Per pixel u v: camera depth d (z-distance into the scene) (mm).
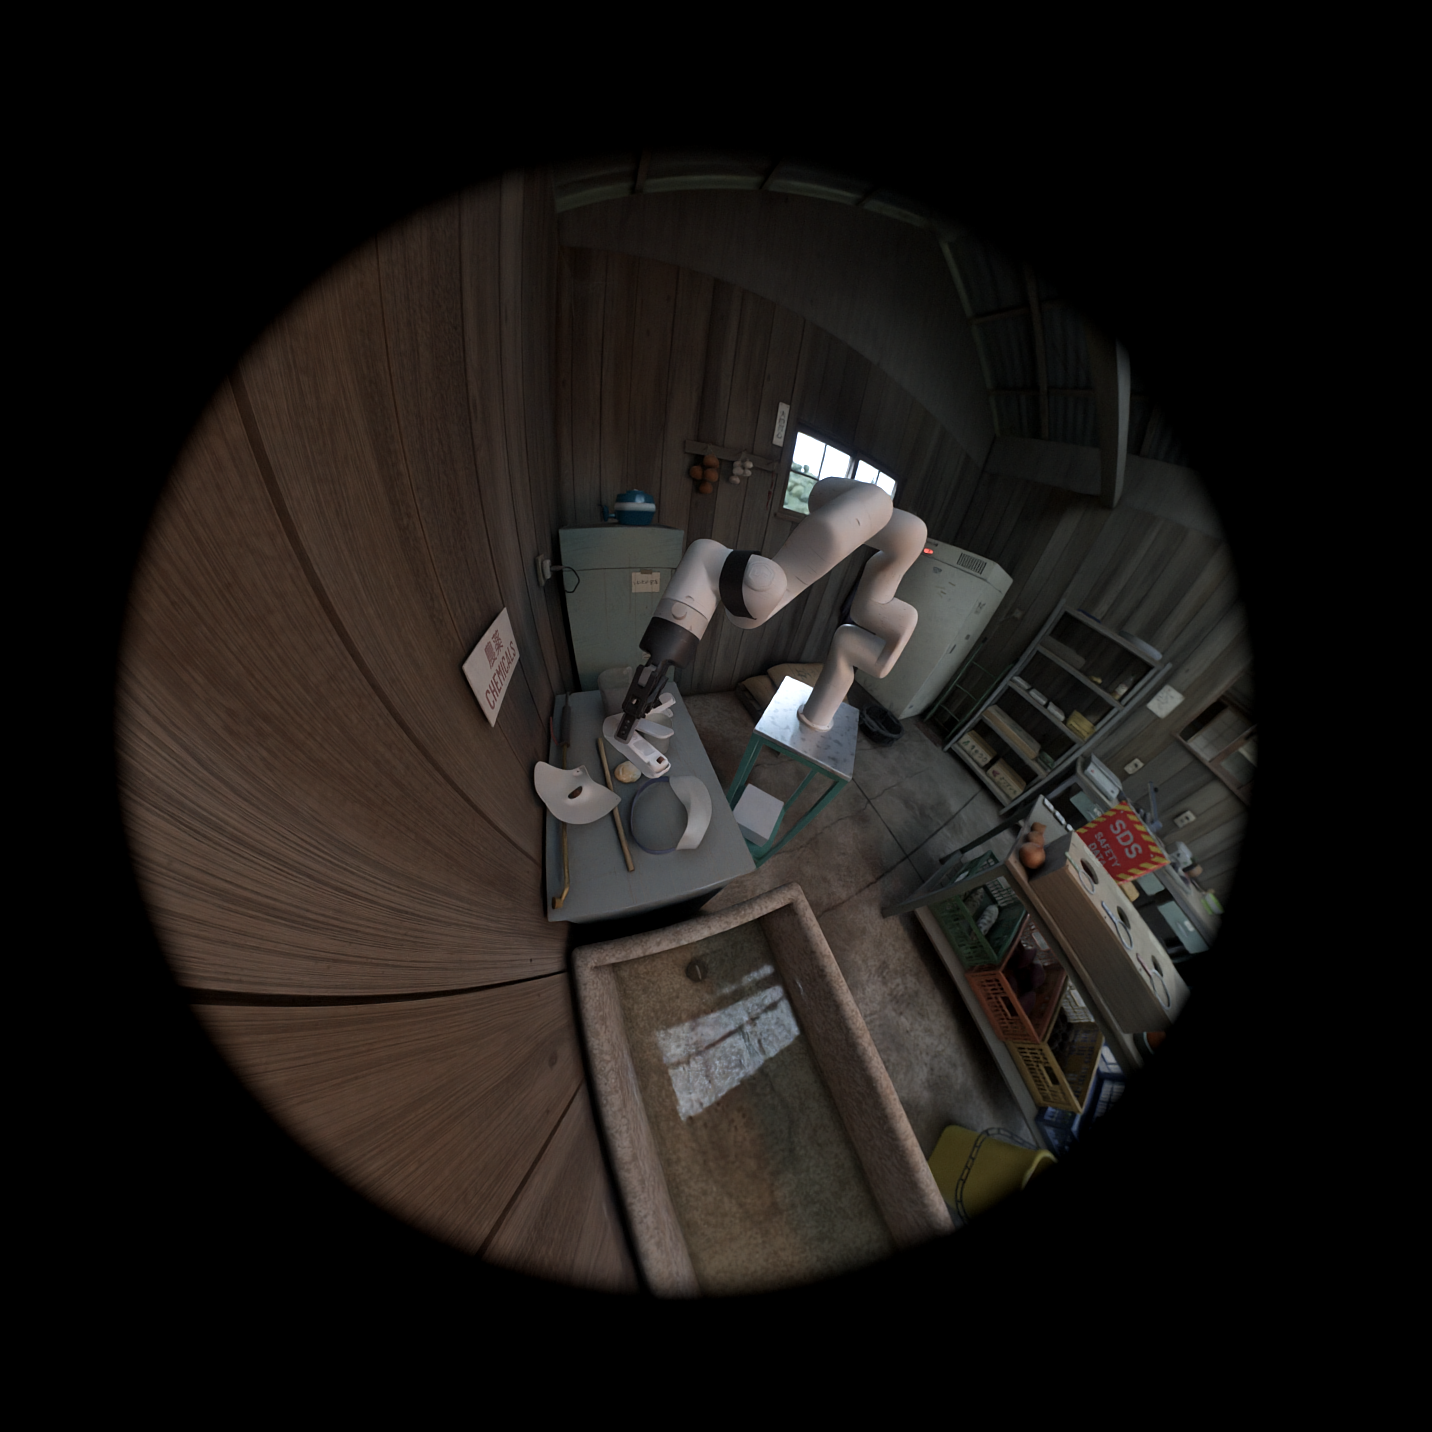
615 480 1030
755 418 935
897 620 446
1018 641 1403
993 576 1204
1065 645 1030
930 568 1620
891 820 1450
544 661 710
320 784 76
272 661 53
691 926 449
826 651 2347
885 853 1277
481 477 267
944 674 1970
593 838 469
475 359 157
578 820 462
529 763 484
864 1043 266
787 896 502
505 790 347
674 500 1178
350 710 103
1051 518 865
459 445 194
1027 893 417
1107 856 315
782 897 500
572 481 976
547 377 514
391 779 138
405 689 162
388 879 111
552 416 678
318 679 82
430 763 195
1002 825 863
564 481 963
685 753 653
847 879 1171
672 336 594
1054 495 774
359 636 111
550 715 724
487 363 186
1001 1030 368
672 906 620
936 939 747
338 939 61
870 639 539
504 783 344
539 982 265
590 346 562
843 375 767
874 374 751
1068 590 918
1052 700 1187
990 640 1654
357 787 105
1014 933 555
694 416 888
